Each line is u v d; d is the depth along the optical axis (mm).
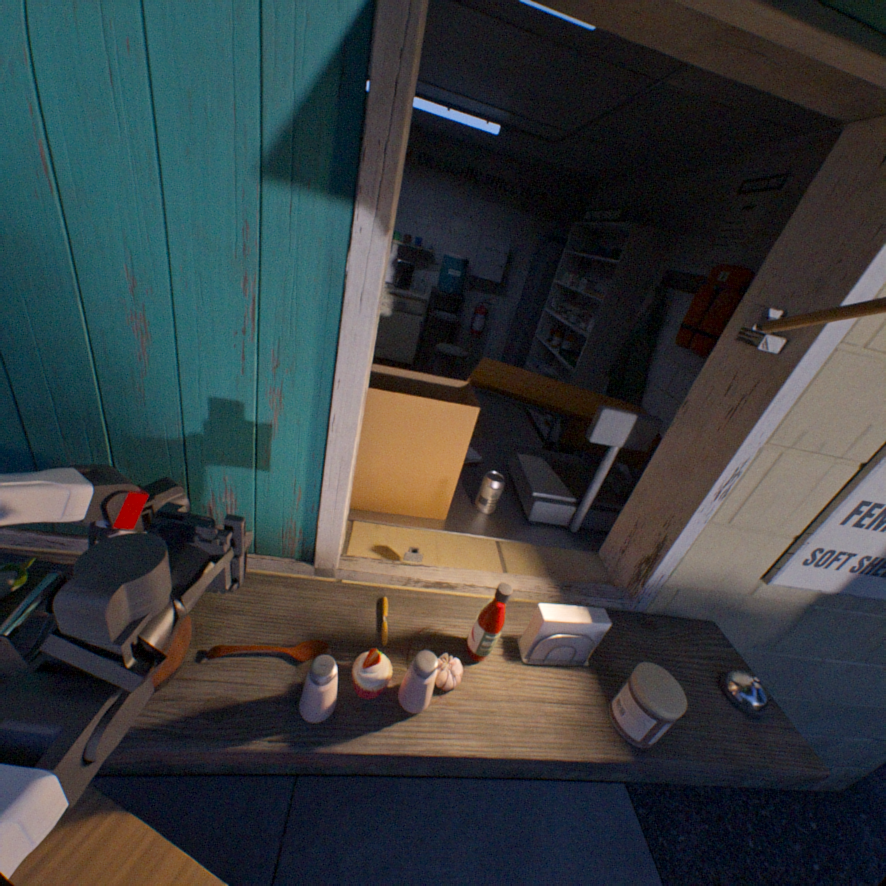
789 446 769
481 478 1365
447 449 1007
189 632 616
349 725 623
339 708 641
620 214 3123
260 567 826
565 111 2608
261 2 443
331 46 457
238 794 1201
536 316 4579
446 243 4697
